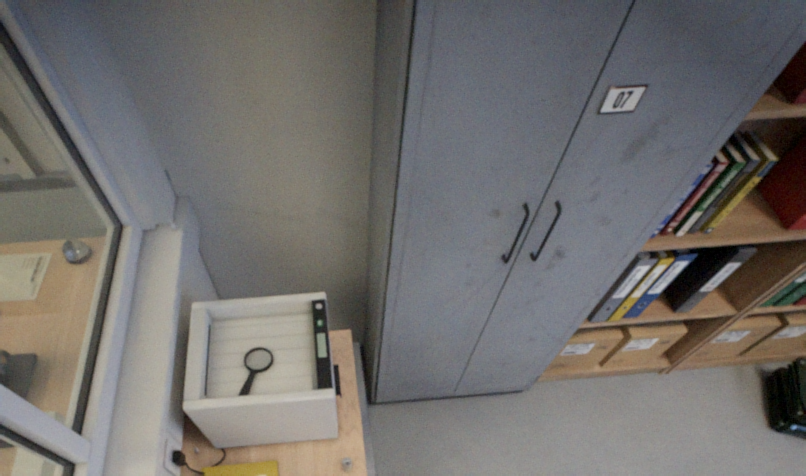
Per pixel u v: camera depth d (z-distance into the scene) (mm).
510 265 1233
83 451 783
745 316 1849
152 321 1002
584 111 855
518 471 1926
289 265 1623
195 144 1186
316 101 1113
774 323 1831
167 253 1097
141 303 1027
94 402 852
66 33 793
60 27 775
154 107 1094
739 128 1261
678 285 1663
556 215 1046
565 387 2109
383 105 966
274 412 985
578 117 864
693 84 825
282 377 1021
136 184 1044
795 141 1314
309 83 1074
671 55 777
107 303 962
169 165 1234
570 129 885
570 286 1340
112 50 977
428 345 1577
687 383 2106
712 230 1347
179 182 1283
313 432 1112
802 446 1953
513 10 698
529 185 998
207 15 938
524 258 1212
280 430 1082
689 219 1285
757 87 841
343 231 1499
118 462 851
